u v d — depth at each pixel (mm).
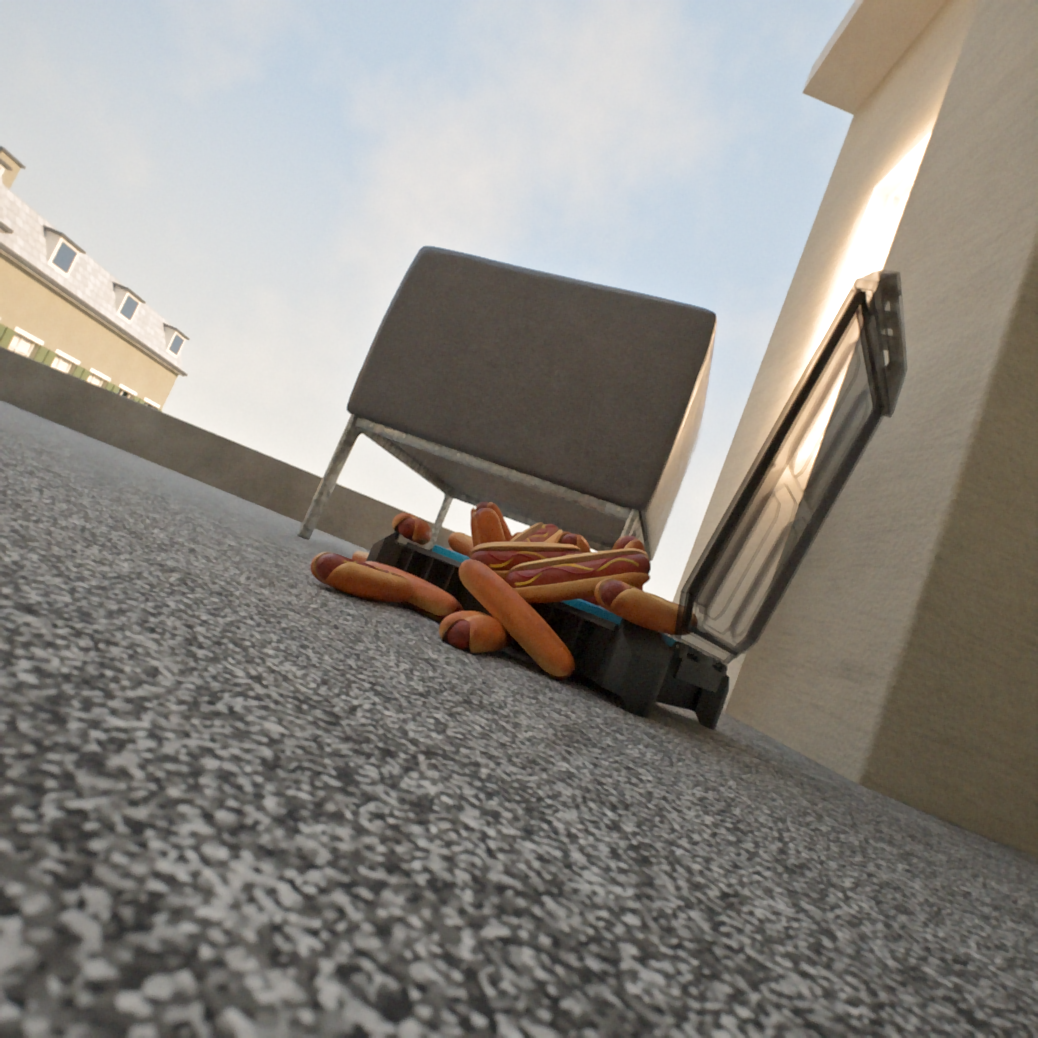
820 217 3091
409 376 1310
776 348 2946
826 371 562
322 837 120
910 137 2385
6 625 162
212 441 2703
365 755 174
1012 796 809
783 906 192
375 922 101
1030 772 813
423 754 196
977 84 1242
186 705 158
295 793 134
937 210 1196
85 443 1659
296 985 81
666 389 1167
